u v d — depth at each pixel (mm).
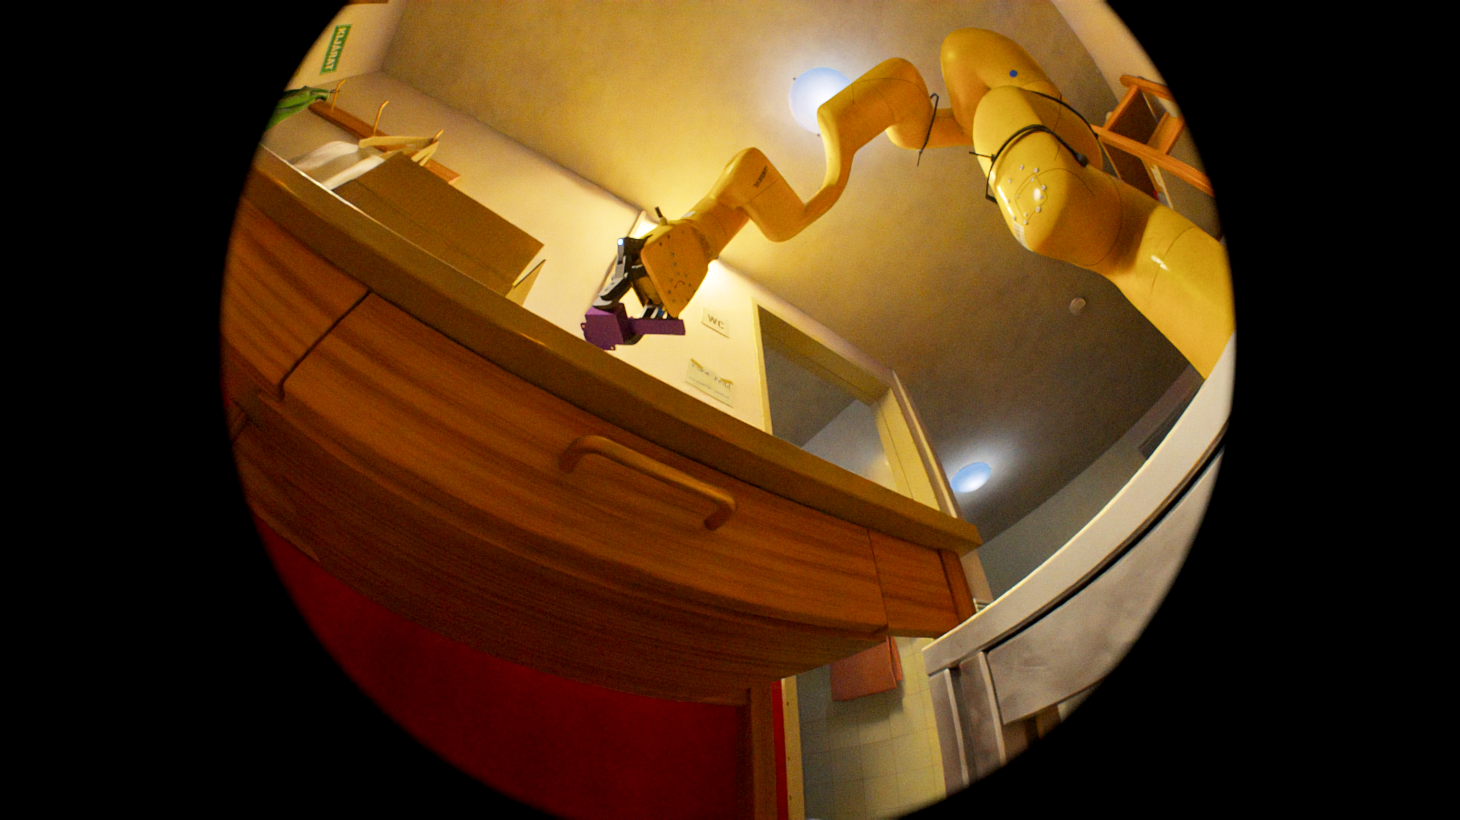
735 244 1760
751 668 325
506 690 379
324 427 161
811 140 1517
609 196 1606
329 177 624
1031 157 290
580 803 298
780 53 1334
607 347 524
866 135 542
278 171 181
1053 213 273
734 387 1185
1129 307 1901
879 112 521
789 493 336
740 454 308
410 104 1196
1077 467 2756
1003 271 1808
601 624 257
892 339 2026
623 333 477
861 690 1173
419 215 426
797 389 2195
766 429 1118
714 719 494
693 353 1185
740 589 244
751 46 1321
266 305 159
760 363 1350
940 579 370
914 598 328
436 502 189
